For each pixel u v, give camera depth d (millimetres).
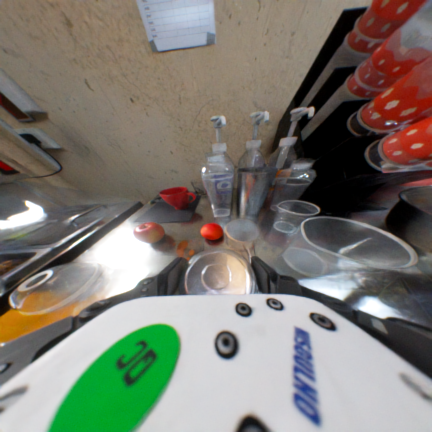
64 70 338
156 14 275
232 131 469
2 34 291
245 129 465
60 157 535
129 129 456
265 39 305
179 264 100
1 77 328
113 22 282
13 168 476
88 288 183
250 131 470
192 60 329
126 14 275
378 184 253
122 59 325
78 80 354
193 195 355
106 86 365
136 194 727
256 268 98
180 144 503
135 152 525
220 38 303
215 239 247
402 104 165
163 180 649
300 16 282
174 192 415
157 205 457
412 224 171
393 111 175
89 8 268
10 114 405
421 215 160
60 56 319
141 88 370
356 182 244
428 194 228
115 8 269
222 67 340
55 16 275
